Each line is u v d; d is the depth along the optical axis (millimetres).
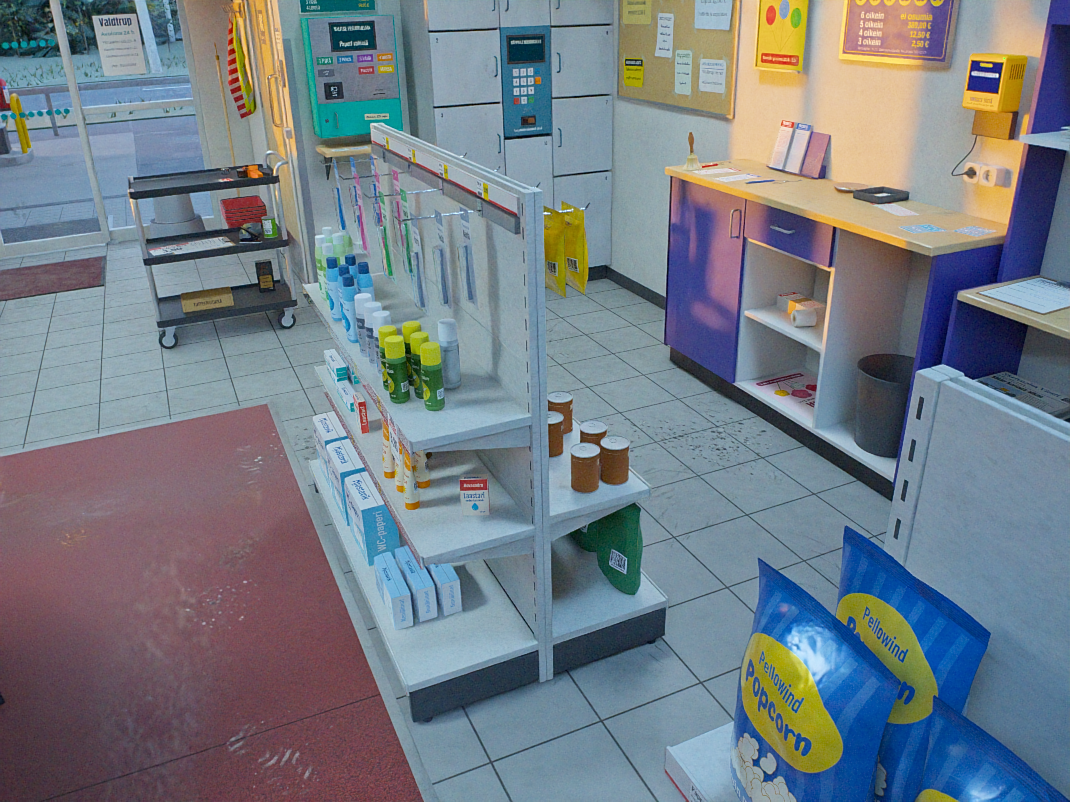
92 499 3149
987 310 2644
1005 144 2723
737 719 825
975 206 2876
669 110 4442
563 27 5141
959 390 830
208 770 2012
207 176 4549
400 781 1977
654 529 2894
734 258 3507
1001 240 2664
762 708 772
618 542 2330
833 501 3021
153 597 2616
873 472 3064
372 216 5112
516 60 4605
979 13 2707
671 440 3465
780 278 3580
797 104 3567
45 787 1967
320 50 4457
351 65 4551
